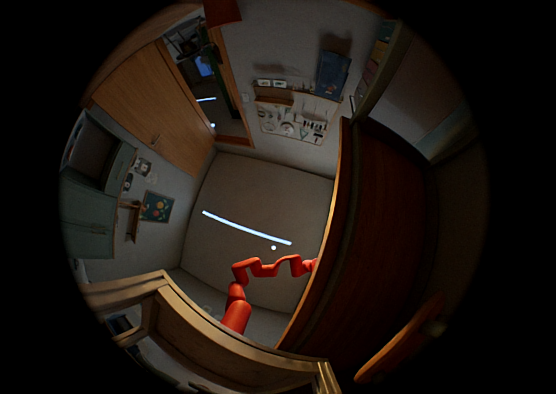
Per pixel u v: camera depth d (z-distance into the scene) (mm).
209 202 2191
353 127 402
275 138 1632
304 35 319
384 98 296
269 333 1043
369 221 334
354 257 309
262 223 2070
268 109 1120
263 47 468
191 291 1390
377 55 186
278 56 537
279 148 1848
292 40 380
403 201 341
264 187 2221
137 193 916
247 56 557
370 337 183
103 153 318
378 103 337
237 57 565
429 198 301
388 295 247
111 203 393
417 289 186
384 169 377
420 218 313
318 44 363
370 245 314
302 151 1738
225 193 2221
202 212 2148
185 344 97
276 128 1392
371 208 344
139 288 81
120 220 660
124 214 726
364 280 284
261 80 731
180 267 1894
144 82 378
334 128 1112
